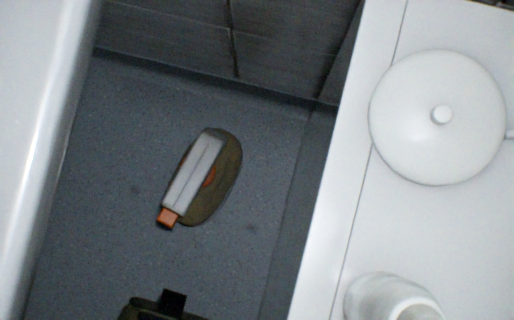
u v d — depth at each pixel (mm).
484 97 544
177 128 1400
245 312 1385
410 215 552
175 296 1120
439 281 550
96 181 1396
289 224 947
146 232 1392
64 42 569
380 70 557
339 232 552
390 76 545
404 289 420
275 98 1378
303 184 832
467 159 542
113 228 1393
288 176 1395
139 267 1389
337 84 654
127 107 1402
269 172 1395
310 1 795
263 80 1242
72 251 1391
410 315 383
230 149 1268
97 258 1390
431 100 544
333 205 553
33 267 596
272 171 1395
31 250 579
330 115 643
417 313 379
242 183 1395
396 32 558
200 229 1392
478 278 550
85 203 1395
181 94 1402
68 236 1392
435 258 551
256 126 1399
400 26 559
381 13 559
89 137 1400
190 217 1272
